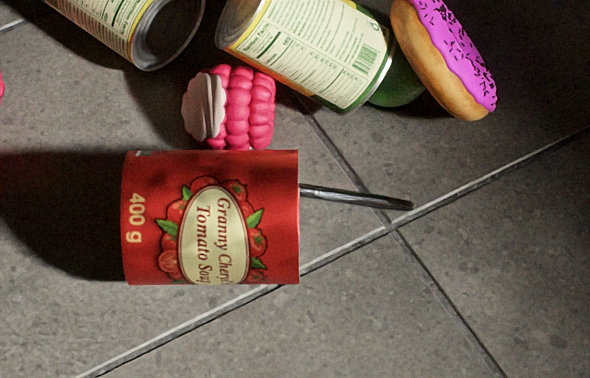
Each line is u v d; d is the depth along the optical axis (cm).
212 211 82.4
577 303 88.2
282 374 85.2
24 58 100.1
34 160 94.8
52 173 94.2
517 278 89.3
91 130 96.3
